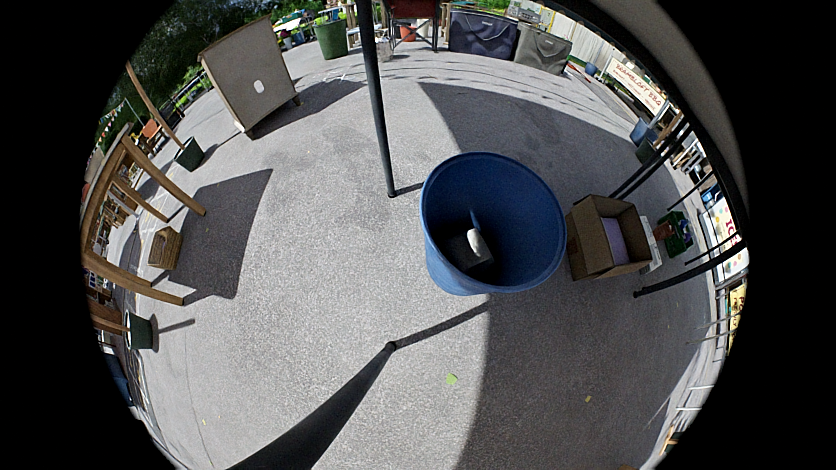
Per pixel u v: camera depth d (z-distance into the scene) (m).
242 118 0.739
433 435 0.365
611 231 0.536
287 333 0.486
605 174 0.794
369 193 0.698
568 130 0.947
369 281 0.565
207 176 0.809
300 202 0.687
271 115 1.028
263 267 0.574
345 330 0.502
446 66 1.288
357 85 1.115
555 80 1.439
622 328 0.449
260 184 0.738
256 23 0.381
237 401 0.343
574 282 0.549
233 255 0.589
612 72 1.680
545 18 3.492
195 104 2.278
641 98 1.300
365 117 0.914
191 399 0.261
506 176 0.396
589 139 0.936
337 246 0.611
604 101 1.475
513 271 0.432
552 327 0.491
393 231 0.634
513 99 1.057
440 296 0.547
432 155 0.780
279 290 0.543
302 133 0.883
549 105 1.082
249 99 0.701
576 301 0.520
